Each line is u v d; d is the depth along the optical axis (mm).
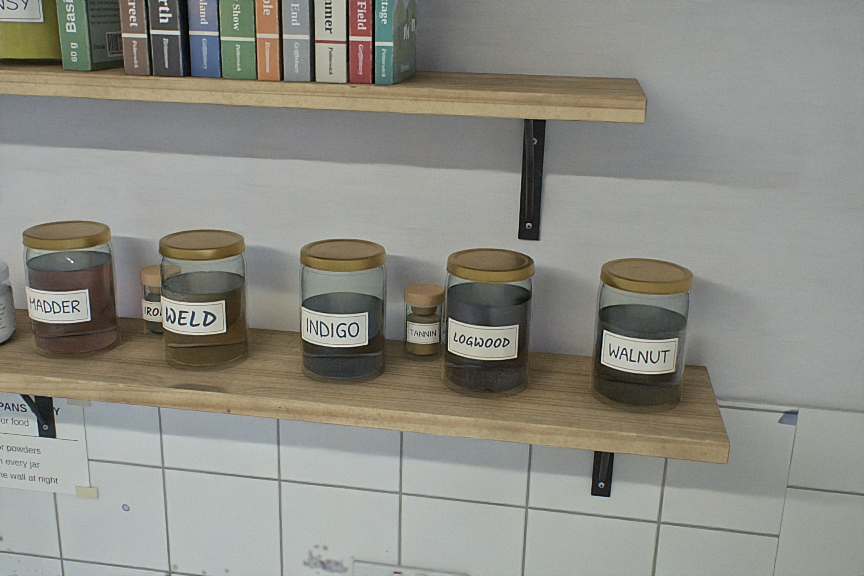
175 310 929
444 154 986
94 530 1200
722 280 974
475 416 859
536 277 1008
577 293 1005
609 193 968
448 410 870
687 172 948
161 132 1033
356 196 1016
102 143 1050
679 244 971
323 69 806
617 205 970
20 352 984
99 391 918
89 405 1143
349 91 791
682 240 969
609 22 918
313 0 798
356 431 1092
